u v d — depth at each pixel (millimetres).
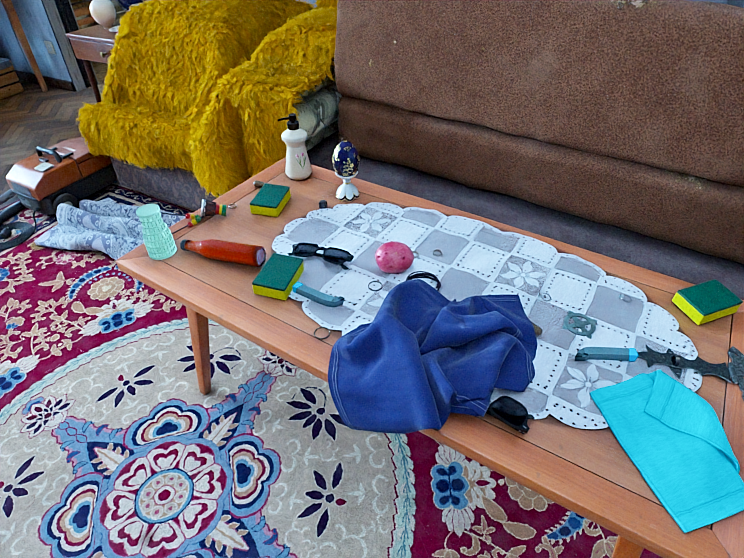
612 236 1330
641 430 717
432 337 811
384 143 1572
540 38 1163
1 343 1546
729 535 601
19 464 1220
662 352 838
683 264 1230
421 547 1068
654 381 783
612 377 801
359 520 1115
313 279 998
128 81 1954
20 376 1442
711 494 636
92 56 2398
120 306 1678
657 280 989
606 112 1157
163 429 1303
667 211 1200
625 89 1113
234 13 1791
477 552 1058
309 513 1129
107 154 2077
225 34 1717
